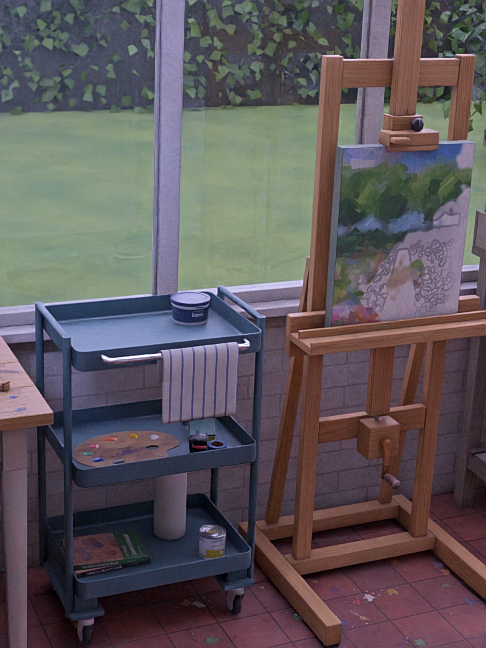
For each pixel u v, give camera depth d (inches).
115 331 121.76
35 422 101.17
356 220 120.56
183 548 129.26
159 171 129.39
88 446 123.32
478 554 143.72
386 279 124.32
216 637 124.99
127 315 126.62
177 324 124.61
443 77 122.73
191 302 123.83
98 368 111.33
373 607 131.65
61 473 134.89
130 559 124.46
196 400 114.04
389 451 130.91
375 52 134.86
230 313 124.80
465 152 123.26
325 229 122.73
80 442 124.55
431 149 120.73
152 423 129.93
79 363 110.72
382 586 135.91
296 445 146.80
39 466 125.89
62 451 119.02
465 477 153.60
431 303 127.65
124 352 111.89
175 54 125.44
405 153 120.38
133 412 130.78
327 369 145.06
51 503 135.59
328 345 119.97
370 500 154.31
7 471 103.55
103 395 133.89
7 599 108.82
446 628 128.27
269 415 143.78
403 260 124.42
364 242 121.78
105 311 125.58
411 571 139.32
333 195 120.09
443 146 121.94
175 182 130.06
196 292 126.94
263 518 148.31
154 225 131.47
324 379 145.35
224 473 143.82
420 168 121.67
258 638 125.11
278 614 129.59
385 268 123.83
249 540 126.81
